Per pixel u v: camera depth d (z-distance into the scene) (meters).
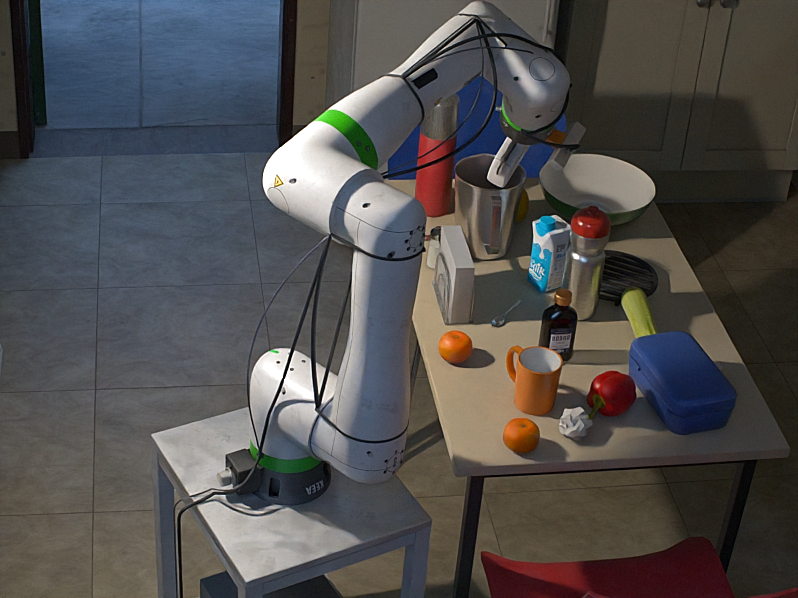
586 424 2.531
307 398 2.440
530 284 2.929
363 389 2.318
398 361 2.309
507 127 2.579
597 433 2.555
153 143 4.836
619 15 4.276
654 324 2.767
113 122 4.941
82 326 3.973
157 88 5.168
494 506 3.490
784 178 4.753
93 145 4.801
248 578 2.423
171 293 4.130
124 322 4.001
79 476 3.476
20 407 3.671
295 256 4.329
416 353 3.467
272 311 4.091
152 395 3.749
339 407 2.361
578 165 3.214
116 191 4.569
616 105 4.444
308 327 4.040
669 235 3.120
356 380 2.318
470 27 2.448
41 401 3.697
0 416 3.636
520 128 2.544
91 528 3.333
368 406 2.328
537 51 2.452
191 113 5.027
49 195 4.524
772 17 4.351
